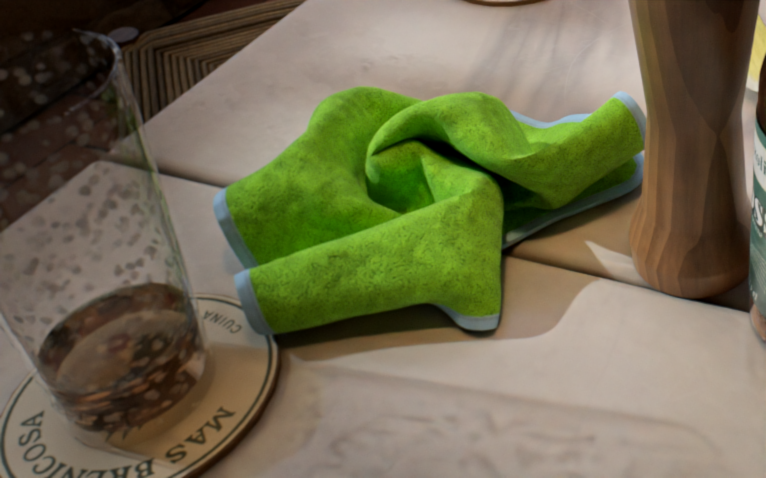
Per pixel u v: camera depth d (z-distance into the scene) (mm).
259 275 362
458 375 358
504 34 564
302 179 395
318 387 353
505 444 333
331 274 365
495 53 546
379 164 405
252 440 334
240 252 392
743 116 495
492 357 365
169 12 2526
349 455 329
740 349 367
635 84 520
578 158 407
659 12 326
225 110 500
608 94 512
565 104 504
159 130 486
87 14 2278
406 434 336
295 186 394
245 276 362
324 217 394
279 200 393
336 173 405
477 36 562
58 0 2196
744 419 341
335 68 534
